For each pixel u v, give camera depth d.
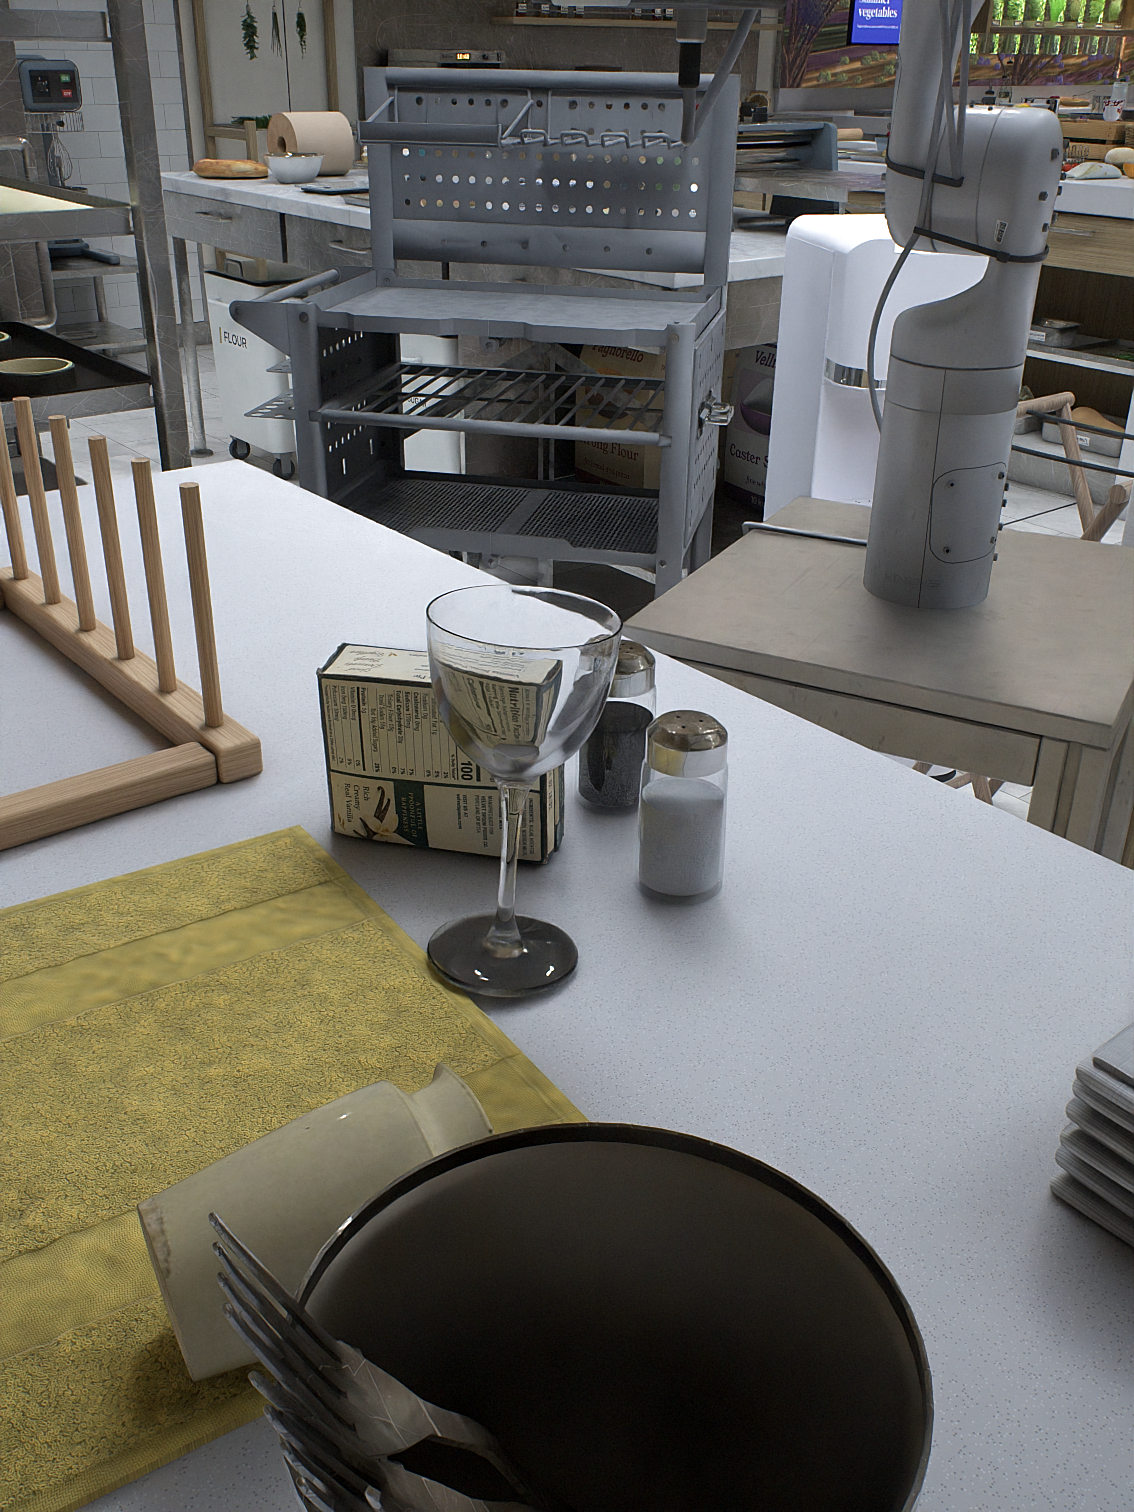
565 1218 0.312
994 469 0.987
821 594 1.049
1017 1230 0.459
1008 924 0.620
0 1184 0.466
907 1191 0.474
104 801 0.685
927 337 0.949
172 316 1.344
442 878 0.647
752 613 1.012
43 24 1.203
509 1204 0.306
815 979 0.581
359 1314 0.285
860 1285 0.274
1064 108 9.091
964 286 2.274
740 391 3.473
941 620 1.005
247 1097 0.506
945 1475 0.380
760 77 7.950
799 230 2.475
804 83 8.132
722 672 0.968
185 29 5.912
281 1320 0.242
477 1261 0.309
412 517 2.546
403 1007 0.554
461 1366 0.320
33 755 0.751
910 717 0.914
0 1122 0.493
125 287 6.141
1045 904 0.635
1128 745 1.186
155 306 1.330
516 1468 0.278
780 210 3.533
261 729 0.783
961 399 0.957
